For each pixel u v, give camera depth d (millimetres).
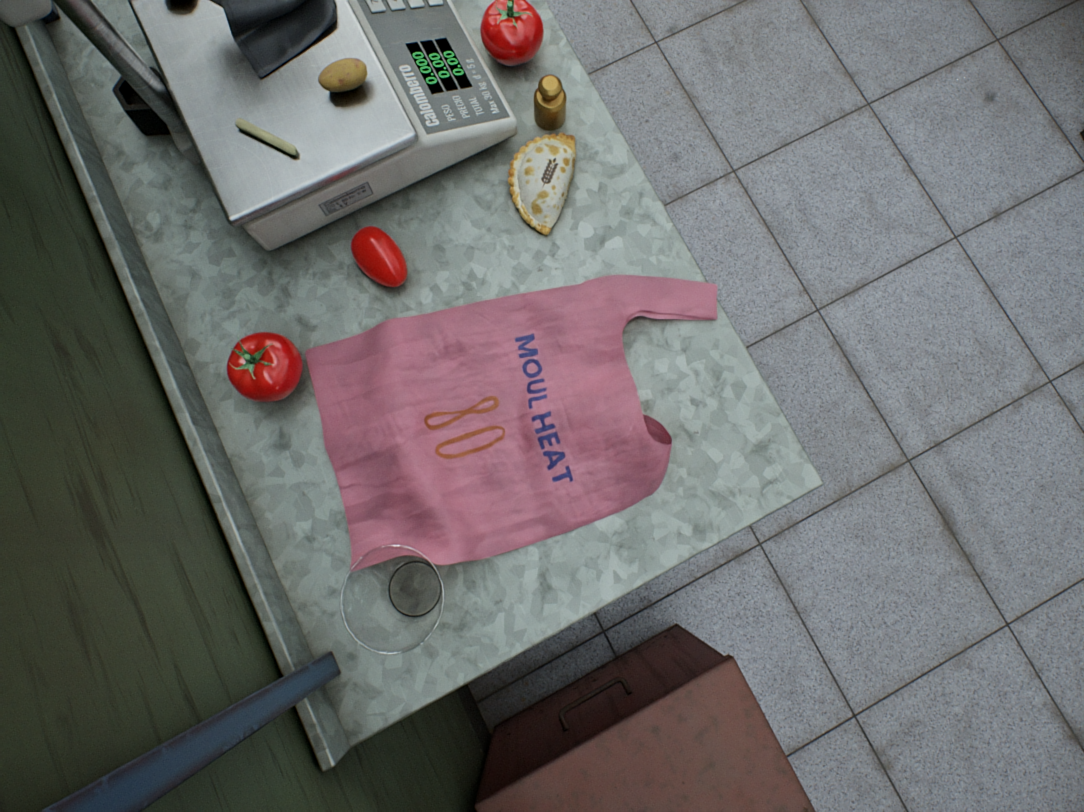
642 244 853
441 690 753
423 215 857
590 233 855
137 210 855
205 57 764
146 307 776
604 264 847
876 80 1862
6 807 352
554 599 772
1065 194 1804
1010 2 1911
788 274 1755
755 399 817
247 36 768
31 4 491
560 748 1122
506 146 876
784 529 1635
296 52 763
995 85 1862
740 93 1851
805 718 1556
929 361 1716
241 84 758
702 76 1859
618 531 787
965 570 1621
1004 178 1811
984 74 1868
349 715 747
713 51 1874
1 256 585
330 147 745
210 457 748
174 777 418
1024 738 1552
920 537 1634
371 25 811
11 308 563
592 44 1874
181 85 757
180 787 484
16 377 526
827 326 1730
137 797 381
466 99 820
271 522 785
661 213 861
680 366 824
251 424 806
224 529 725
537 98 841
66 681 430
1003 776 1537
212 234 850
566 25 1885
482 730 1485
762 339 1722
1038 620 1601
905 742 1549
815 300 1743
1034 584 1616
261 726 543
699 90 1851
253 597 712
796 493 797
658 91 1849
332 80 731
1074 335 1732
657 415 812
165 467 685
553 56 901
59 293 648
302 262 844
